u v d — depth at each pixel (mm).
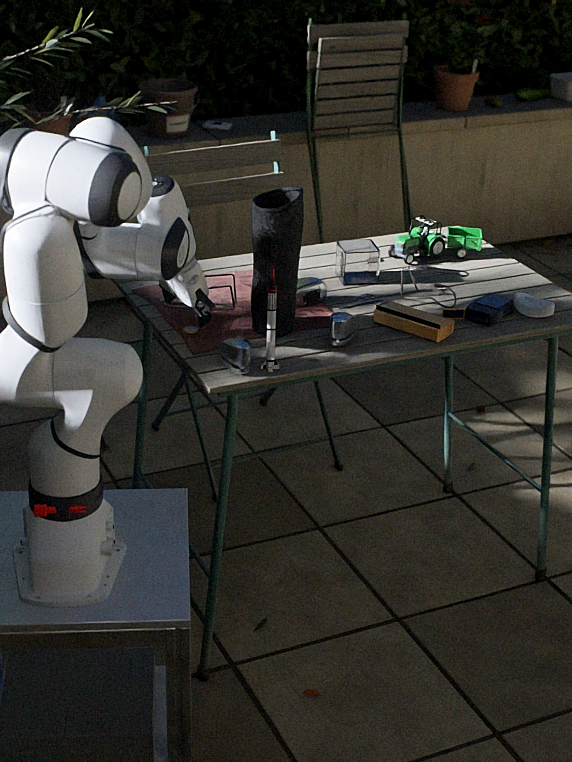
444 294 2688
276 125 4491
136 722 2147
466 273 2583
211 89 4814
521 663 2716
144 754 2144
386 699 2597
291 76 4806
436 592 2938
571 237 5171
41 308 1761
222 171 4392
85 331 4171
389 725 2527
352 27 4328
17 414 3639
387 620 2839
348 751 2457
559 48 5383
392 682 2646
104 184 1691
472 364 4051
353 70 4380
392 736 2499
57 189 1707
